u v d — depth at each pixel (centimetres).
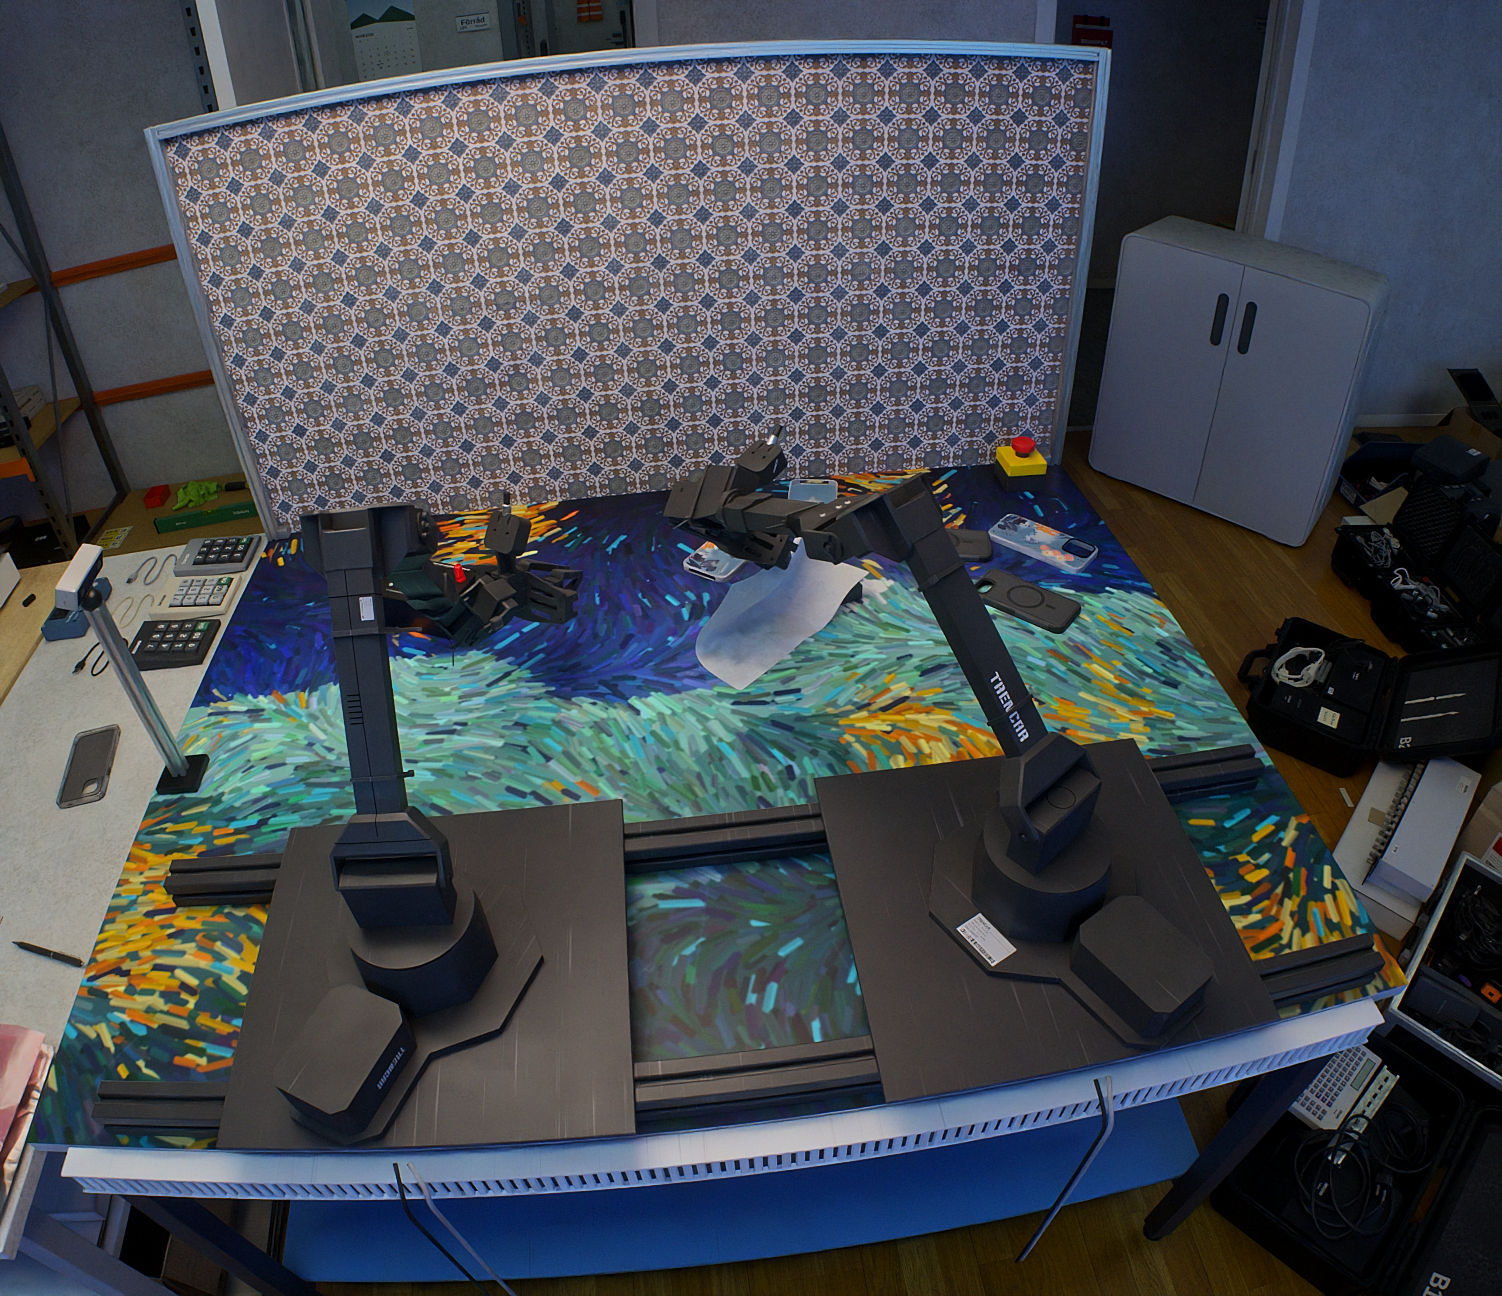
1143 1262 135.4
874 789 103.5
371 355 141.4
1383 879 180.0
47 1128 76.0
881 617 134.3
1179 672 123.1
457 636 106.9
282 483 152.8
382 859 79.9
